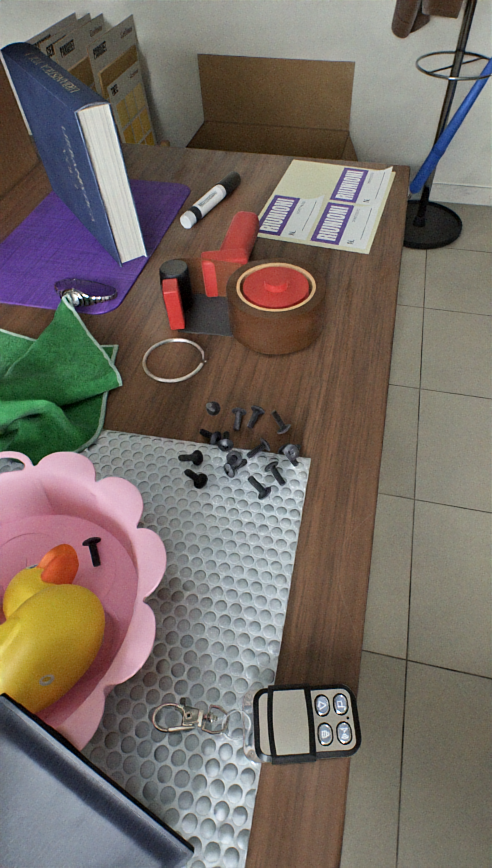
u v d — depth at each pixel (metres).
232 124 2.072
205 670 0.325
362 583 0.362
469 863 0.826
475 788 0.888
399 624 1.067
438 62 1.787
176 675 0.324
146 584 0.307
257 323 0.477
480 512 1.229
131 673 0.274
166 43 1.924
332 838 0.274
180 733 0.303
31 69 0.542
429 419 1.415
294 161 0.779
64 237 0.653
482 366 1.541
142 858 0.239
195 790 0.286
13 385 0.438
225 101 2.007
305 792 0.287
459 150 1.996
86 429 0.440
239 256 0.536
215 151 0.808
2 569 0.369
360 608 0.351
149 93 2.080
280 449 0.425
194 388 0.485
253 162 0.782
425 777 0.900
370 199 0.700
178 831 0.274
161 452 0.435
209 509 0.399
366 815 0.868
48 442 0.435
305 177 0.746
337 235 0.645
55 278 0.597
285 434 0.448
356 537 0.385
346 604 0.353
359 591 0.359
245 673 0.324
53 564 0.319
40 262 0.618
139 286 0.588
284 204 0.696
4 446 0.427
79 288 0.584
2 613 0.349
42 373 0.476
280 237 0.646
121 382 0.482
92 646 0.289
